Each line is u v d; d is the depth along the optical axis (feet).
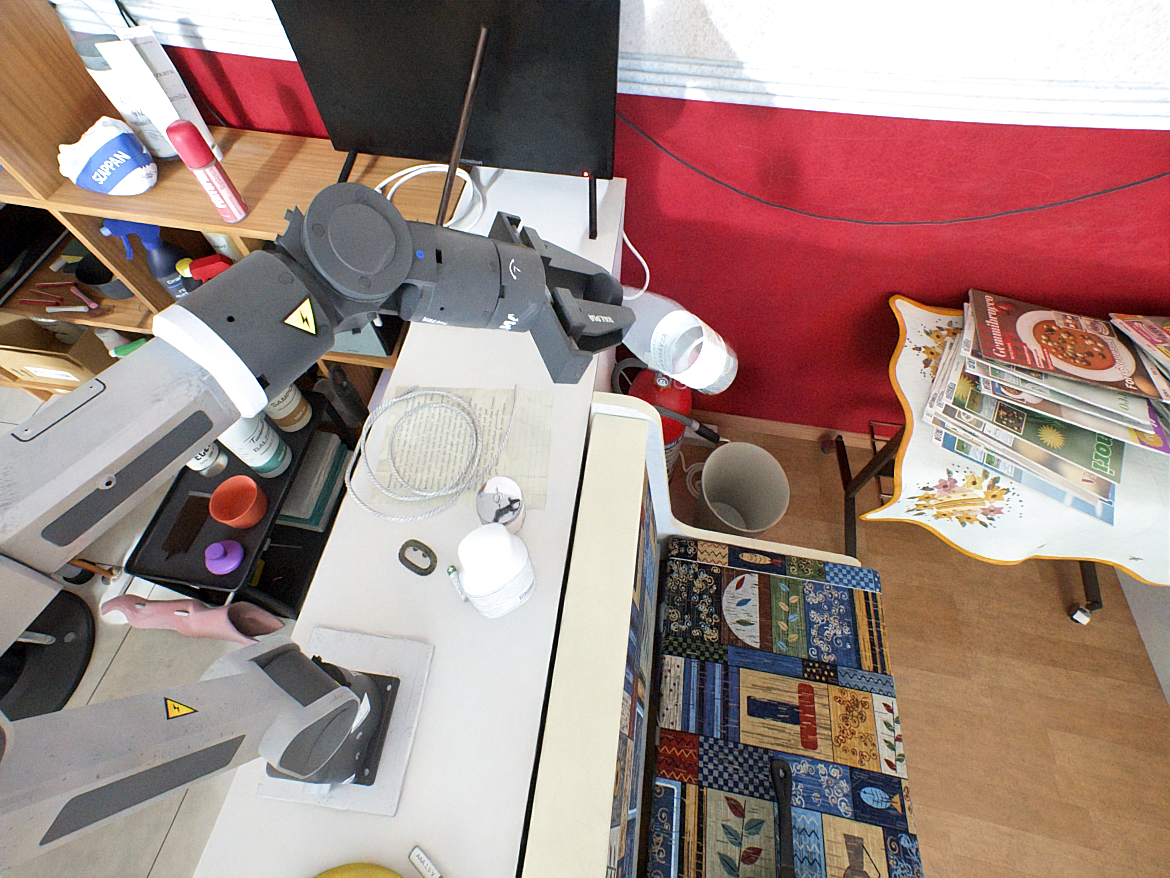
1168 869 3.727
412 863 1.621
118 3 3.004
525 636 1.956
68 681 4.242
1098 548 3.316
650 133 3.116
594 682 1.817
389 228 0.963
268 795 1.704
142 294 3.739
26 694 4.169
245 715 1.196
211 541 3.815
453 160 2.558
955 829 3.797
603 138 2.780
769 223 3.468
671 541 3.310
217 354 0.781
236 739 1.170
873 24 2.522
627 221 3.643
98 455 0.702
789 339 4.299
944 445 3.116
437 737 1.801
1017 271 3.458
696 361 1.710
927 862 3.709
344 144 3.074
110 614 4.542
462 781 1.740
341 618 1.991
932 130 2.853
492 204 3.120
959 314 3.618
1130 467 3.059
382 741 1.759
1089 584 4.350
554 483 2.253
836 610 3.080
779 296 3.953
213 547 3.614
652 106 2.988
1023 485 2.993
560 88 2.609
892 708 2.842
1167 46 2.459
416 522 2.173
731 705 2.835
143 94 2.898
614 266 3.109
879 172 3.077
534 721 1.822
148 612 3.525
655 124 3.068
